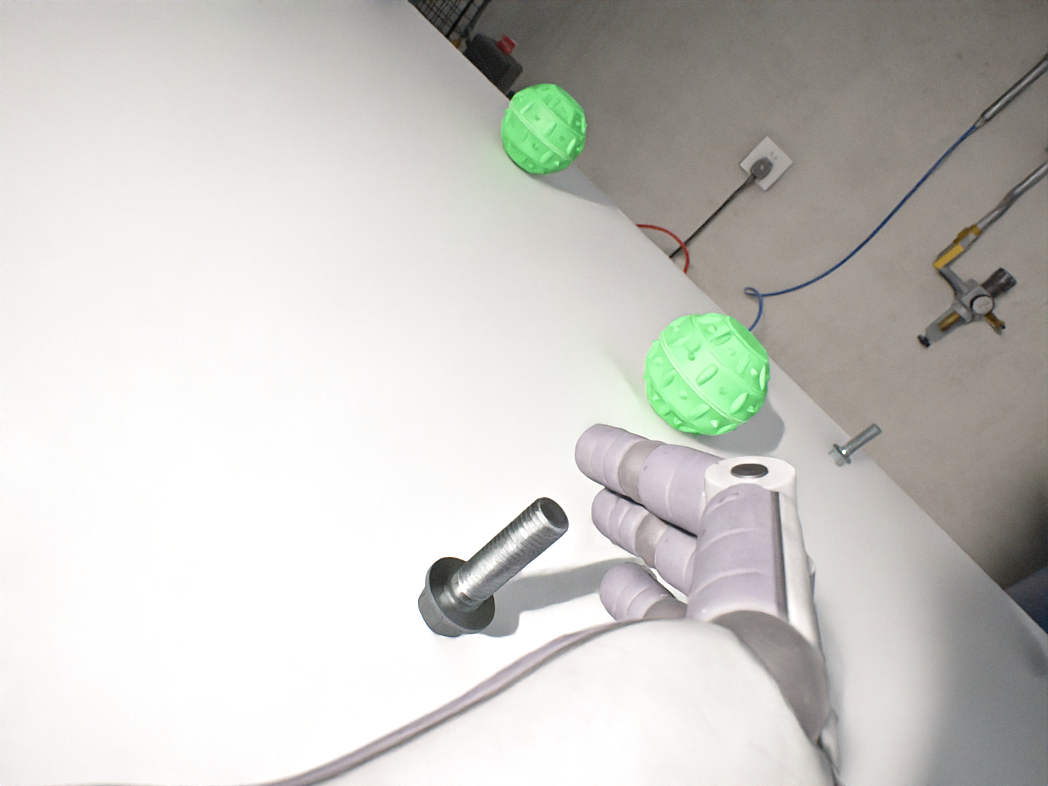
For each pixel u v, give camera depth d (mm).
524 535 182
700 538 119
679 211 1702
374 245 334
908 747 356
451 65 722
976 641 584
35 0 279
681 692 72
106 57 286
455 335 327
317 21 514
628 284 604
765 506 118
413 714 176
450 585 196
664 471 146
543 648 79
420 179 436
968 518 1720
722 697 73
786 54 1532
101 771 124
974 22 1415
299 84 408
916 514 774
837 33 1492
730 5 1535
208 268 239
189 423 190
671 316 630
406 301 318
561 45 1665
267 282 257
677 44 1591
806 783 76
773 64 1546
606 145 1705
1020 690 574
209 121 308
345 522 204
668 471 145
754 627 87
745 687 76
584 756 65
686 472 141
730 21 1545
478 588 191
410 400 267
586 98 1685
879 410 1705
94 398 175
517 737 66
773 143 1564
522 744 65
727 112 1603
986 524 1711
